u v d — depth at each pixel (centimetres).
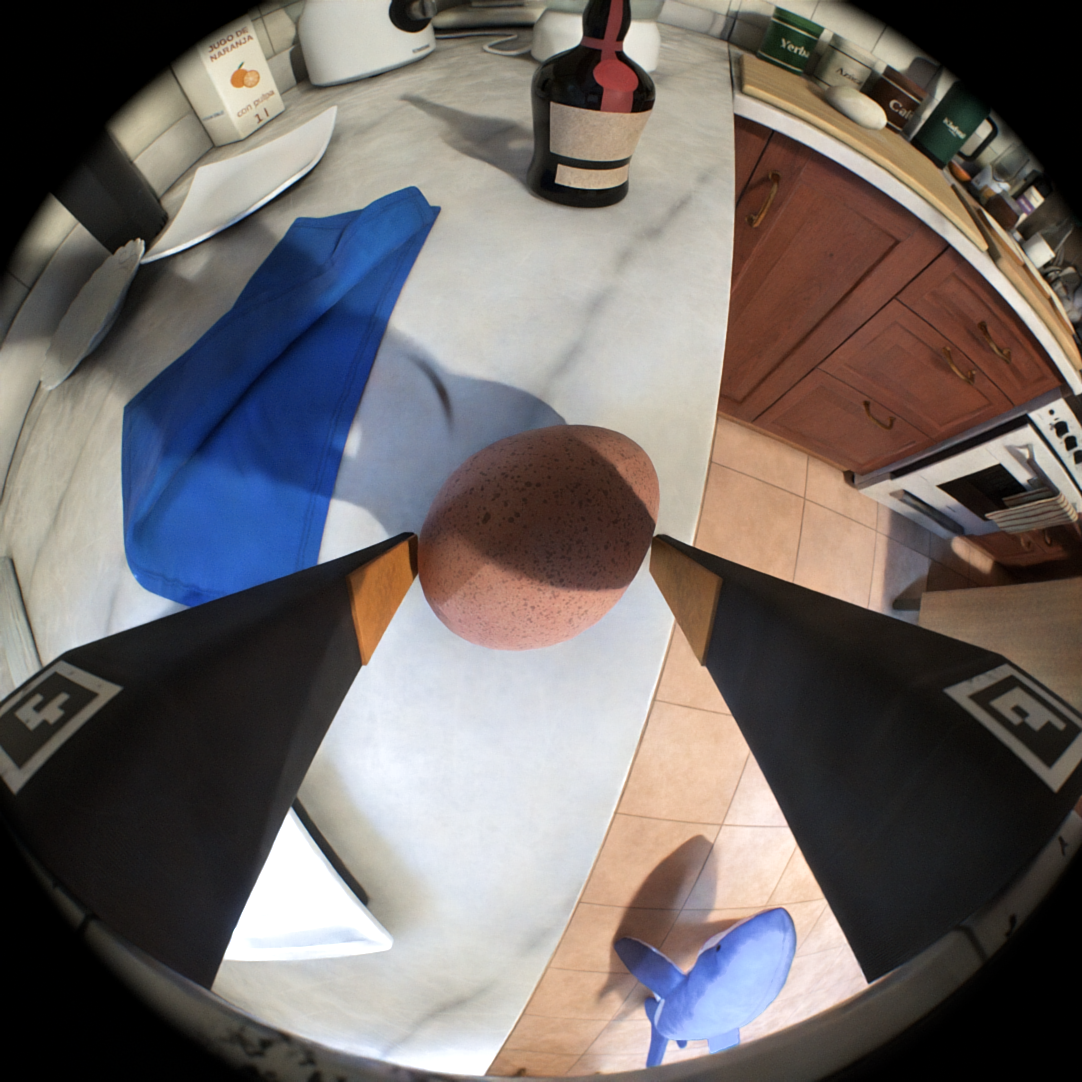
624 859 93.5
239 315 14.7
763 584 6.3
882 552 111.4
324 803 12.4
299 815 12.2
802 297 55.3
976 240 23.0
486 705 13.5
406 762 13.0
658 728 99.9
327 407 14.6
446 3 26.0
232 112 14.6
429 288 15.9
